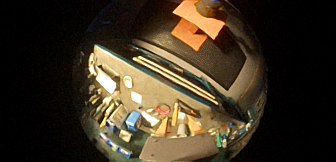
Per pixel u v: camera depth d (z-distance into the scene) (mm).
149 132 685
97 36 1063
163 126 179
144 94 426
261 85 827
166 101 420
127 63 356
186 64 1184
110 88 394
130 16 869
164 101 423
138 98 451
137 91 426
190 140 106
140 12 826
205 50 1016
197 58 1099
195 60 1128
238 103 1328
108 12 664
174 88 380
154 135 136
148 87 397
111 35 1075
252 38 479
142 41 1110
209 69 1138
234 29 668
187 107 418
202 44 989
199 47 1015
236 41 776
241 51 816
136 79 388
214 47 958
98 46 328
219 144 401
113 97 522
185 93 391
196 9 284
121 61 353
